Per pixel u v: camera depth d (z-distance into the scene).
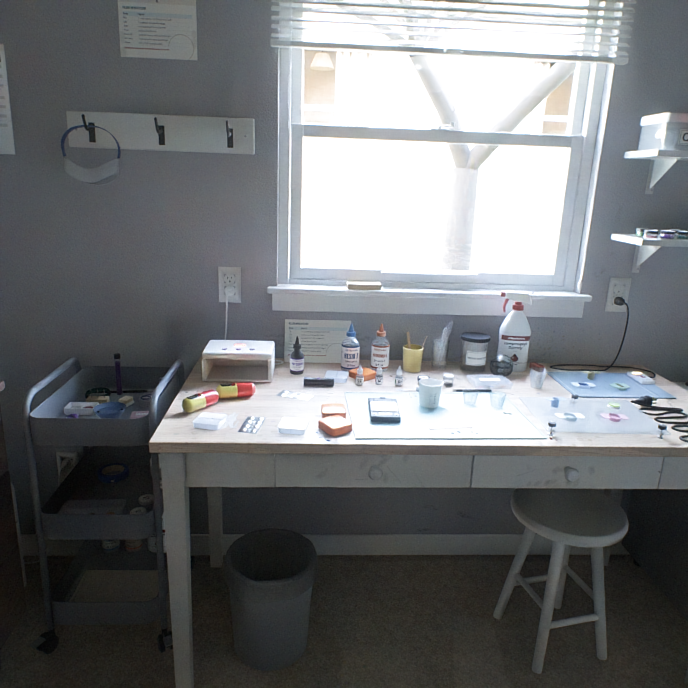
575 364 1.958
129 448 1.955
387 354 1.810
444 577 2.047
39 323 1.861
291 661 1.652
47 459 1.990
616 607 1.932
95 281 1.835
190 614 1.481
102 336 1.884
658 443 1.384
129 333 1.886
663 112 1.786
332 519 2.112
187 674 1.503
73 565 1.797
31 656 1.653
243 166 1.764
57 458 1.985
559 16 1.661
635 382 1.801
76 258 1.812
